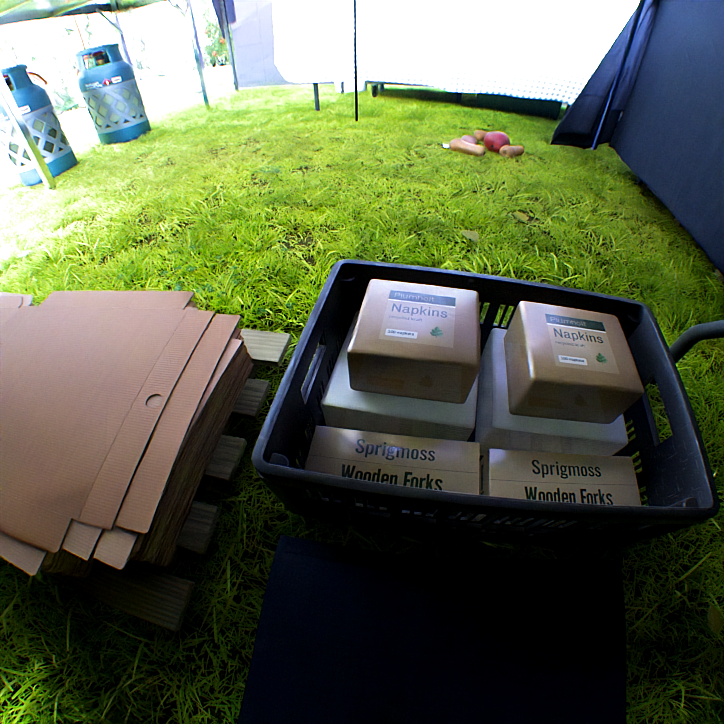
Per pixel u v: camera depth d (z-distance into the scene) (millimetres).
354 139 1298
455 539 388
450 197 934
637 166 928
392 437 380
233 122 1570
